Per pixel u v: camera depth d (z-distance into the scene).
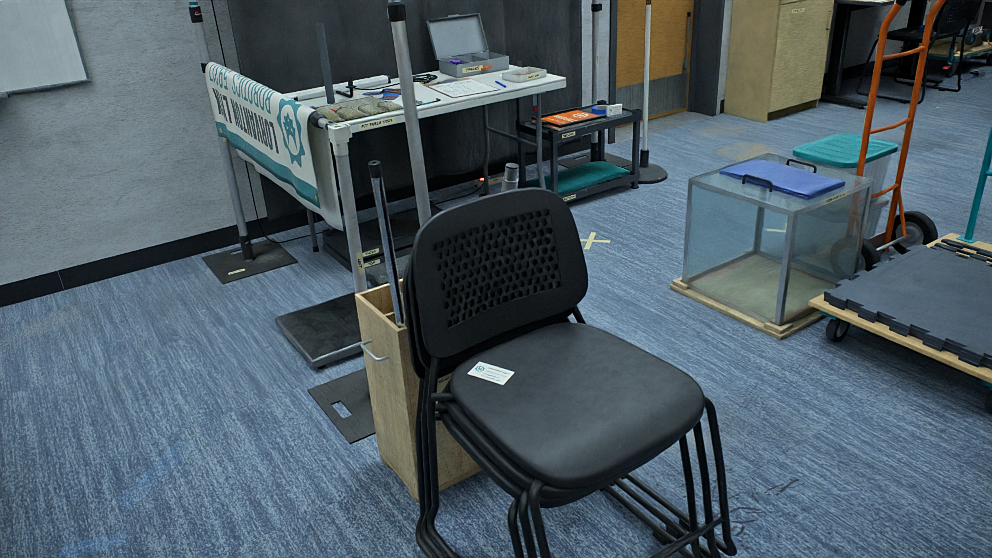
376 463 2.249
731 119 5.346
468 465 2.132
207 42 3.410
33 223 3.274
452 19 3.733
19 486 2.245
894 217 3.229
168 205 3.562
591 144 4.581
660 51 5.242
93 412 2.564
